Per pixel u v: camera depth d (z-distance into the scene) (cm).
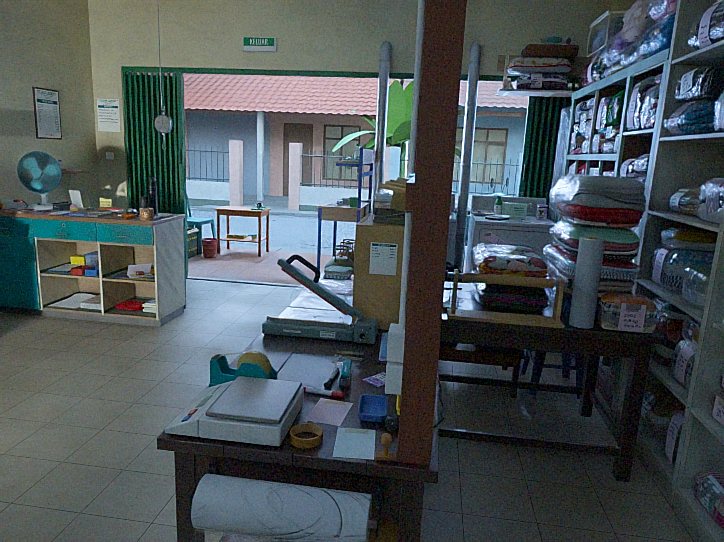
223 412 132.7
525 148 510.5
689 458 225.2
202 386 327.2
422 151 112.3
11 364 346.7
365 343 205.0
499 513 222.1
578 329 235.2
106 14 538.8
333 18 509.0
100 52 547.6
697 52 237.7
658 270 267.6
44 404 296.5
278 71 528.2
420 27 110.3
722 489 206.8
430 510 222.1
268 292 547.6
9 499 217.5
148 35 537.1
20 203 454.2
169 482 232.9
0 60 437.9
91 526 204.3
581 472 254.1
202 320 450.7
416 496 129.9
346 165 455.0
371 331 202.6
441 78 108.8
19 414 284.6
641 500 234.9
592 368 303.4
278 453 129.5
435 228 115.2
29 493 221.7
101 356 366.0
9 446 254.7
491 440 254.0
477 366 377.6
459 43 107.0
